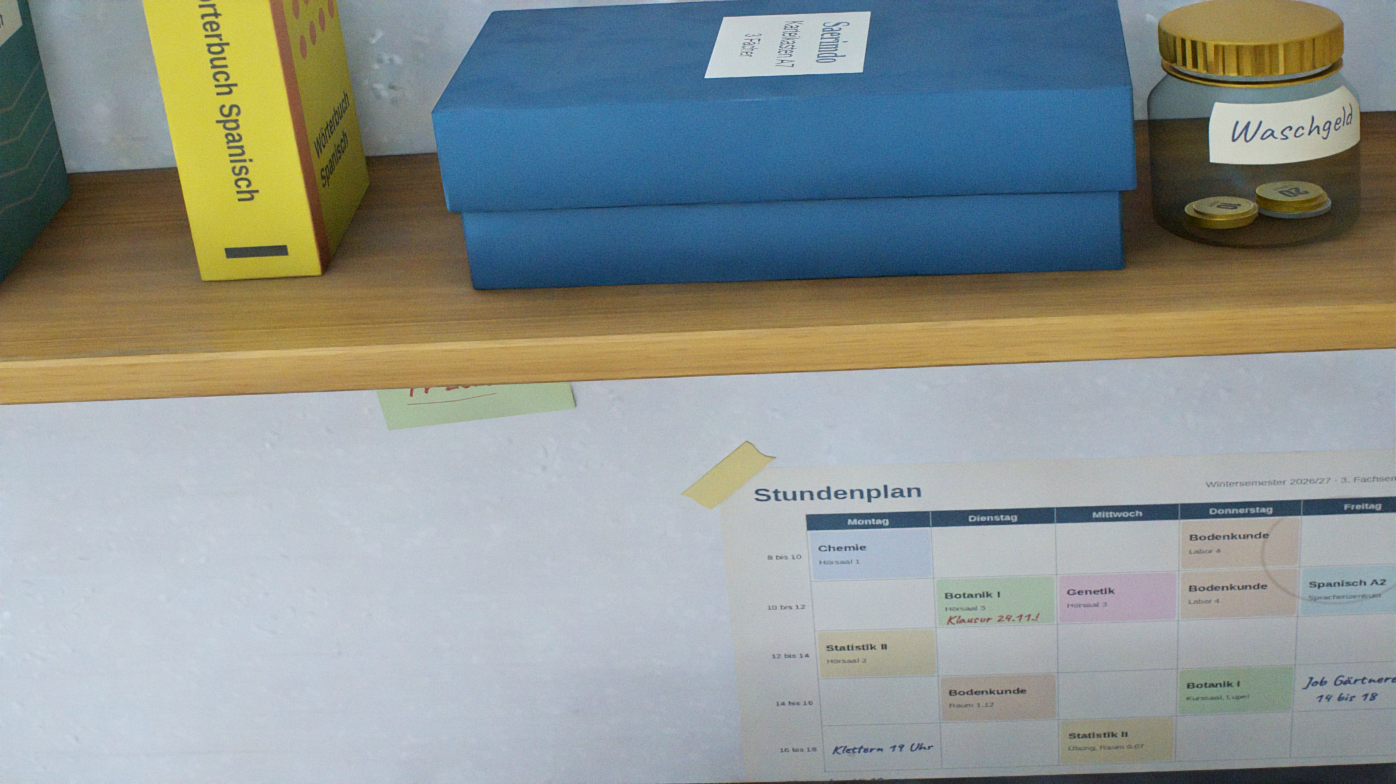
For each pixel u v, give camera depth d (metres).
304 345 0.977
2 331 1.016
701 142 0.965
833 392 1.210
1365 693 1.269
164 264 1.066
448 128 0.973
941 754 1.306
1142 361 1.189
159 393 0.987
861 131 0.956
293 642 1.304
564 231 0.994
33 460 1.263
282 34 0.997
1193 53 0.958
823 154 0.963
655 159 0.971
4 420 1.253
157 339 0.994
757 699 1.298
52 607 1.306
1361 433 1.198
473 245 1.001
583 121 0.966
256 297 1.024
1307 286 0.949
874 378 1.204
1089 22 1.010
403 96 1.153
